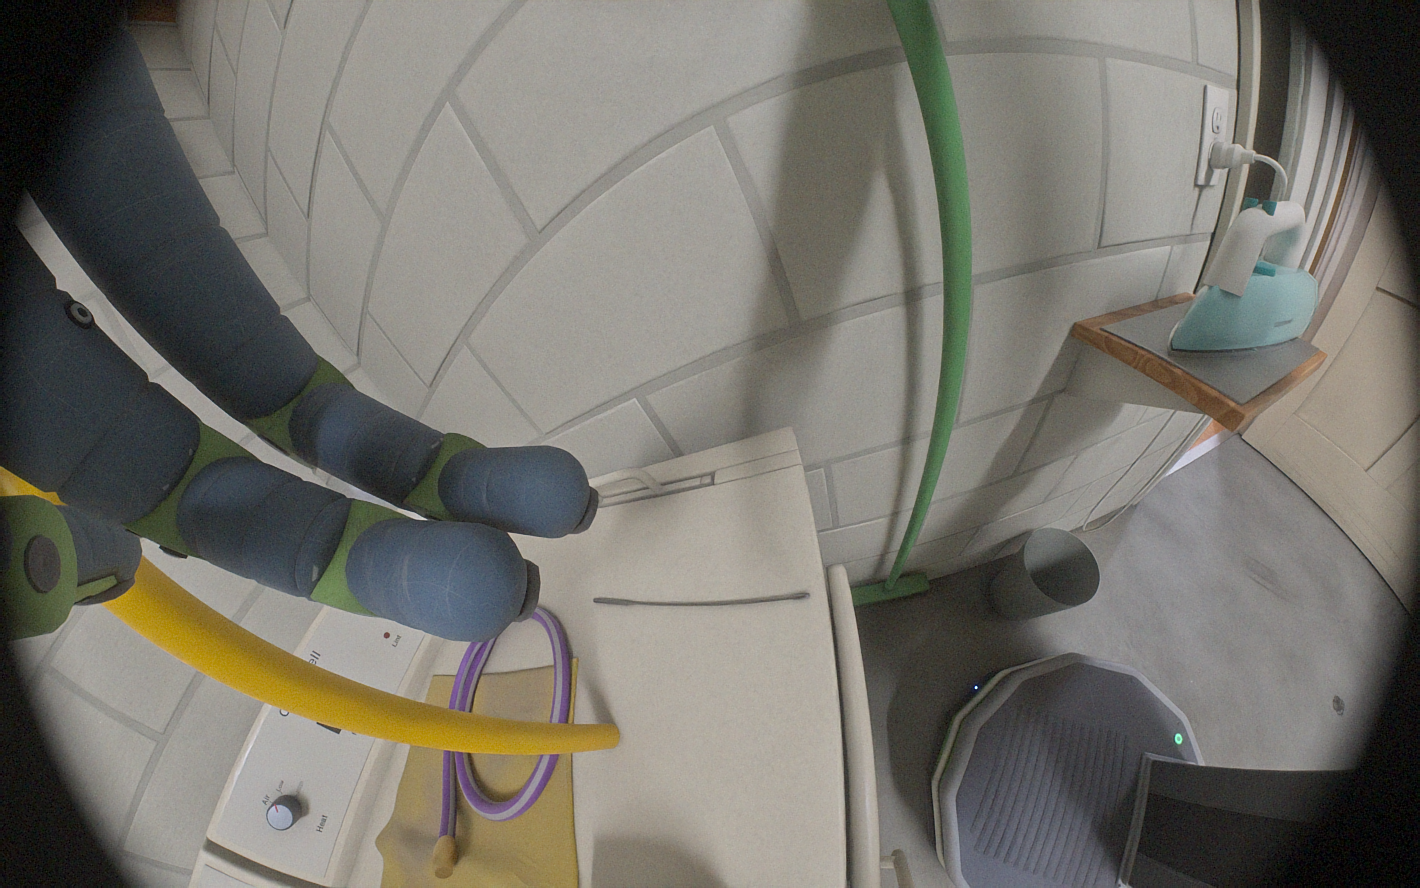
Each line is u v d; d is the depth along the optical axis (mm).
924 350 214
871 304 198
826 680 97
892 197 132
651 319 235
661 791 76
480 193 144
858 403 270
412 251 170
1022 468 293
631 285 213
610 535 259
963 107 67
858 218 150
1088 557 260
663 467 309
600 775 87
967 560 559
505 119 103
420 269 187
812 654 110
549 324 242
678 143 130
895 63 63
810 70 82
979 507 378
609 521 277
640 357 264
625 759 93
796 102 100
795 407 286
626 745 100
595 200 161
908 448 303
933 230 139
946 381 186
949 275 131
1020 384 204
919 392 247
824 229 162
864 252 168
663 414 314
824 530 460
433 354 272
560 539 293
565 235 180
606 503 309
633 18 60
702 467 276
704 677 122
